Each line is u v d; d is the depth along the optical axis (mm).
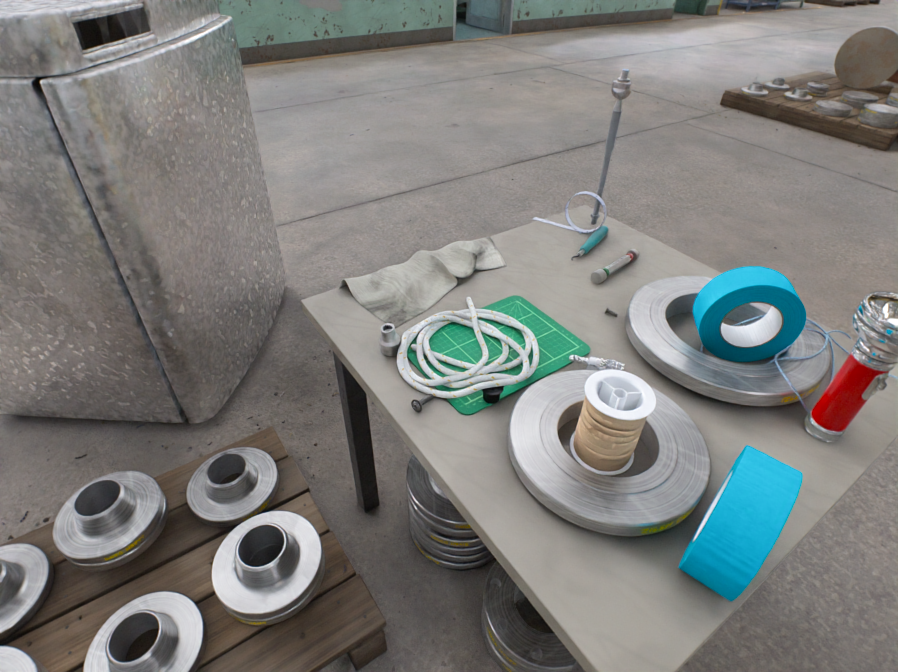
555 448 577
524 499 563
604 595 482
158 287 1091
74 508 909
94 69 866
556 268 938
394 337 729
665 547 520
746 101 3801
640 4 7287
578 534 531
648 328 741
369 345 763
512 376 680
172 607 889
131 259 1028
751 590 486
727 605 475
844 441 629
